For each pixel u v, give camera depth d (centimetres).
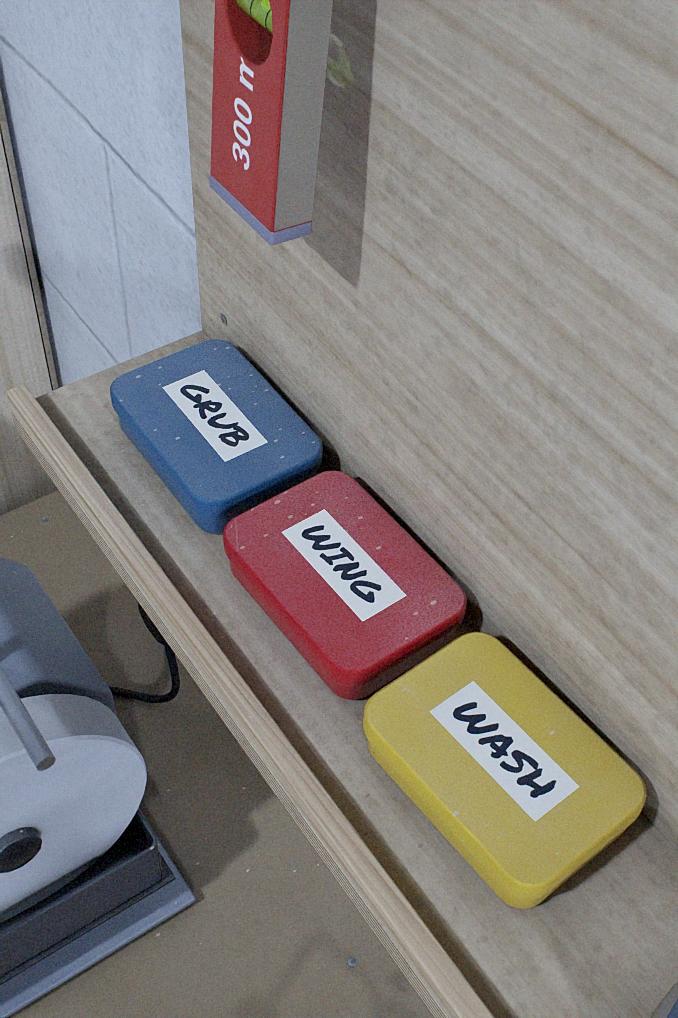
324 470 69.4
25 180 101.4
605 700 54.5
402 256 53.2
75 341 109.0
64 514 121.5
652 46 36.4
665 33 35.8
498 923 52.3
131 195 82.5
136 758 81.6
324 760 57.2
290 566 60.5
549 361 47.4
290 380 68.7
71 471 66.8
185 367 69.8
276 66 46.6
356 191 54.2
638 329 42.2
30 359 114.5
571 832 51.6
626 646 51.2
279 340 67.7
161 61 69.7
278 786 56.7
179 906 94.3
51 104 88.3
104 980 91.6
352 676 56.7
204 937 94.0
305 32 45.7
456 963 51.1
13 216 103.2
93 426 71.1
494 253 47.4
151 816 100.4
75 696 79.3
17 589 87.0
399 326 56.0
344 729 58.3
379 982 92.2
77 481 66.3
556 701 55.8
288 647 61.3
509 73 42.3
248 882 97.0
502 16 41.4
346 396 63.6
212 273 71.7
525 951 51.5
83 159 87.4
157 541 65.5
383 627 58.2
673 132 37.1
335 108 52.8
